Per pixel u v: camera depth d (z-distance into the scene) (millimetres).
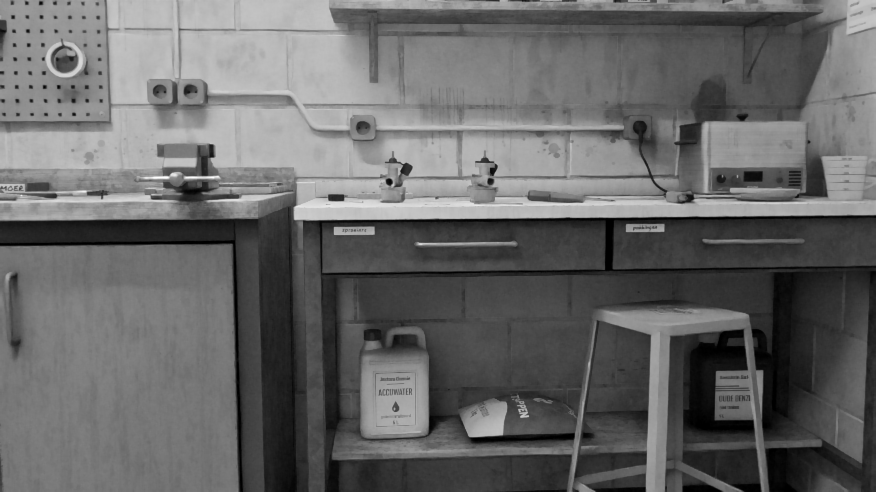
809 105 2446
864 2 2142
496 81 2430
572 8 2207
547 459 2544
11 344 1711
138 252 1745
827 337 2351
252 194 2107
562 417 2252
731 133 2187
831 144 2318
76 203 1698
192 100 2325
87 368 1760
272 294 2005
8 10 2298
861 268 1977
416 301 2472
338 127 2391
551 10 2206
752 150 2195
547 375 2521
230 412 1789
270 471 1937
